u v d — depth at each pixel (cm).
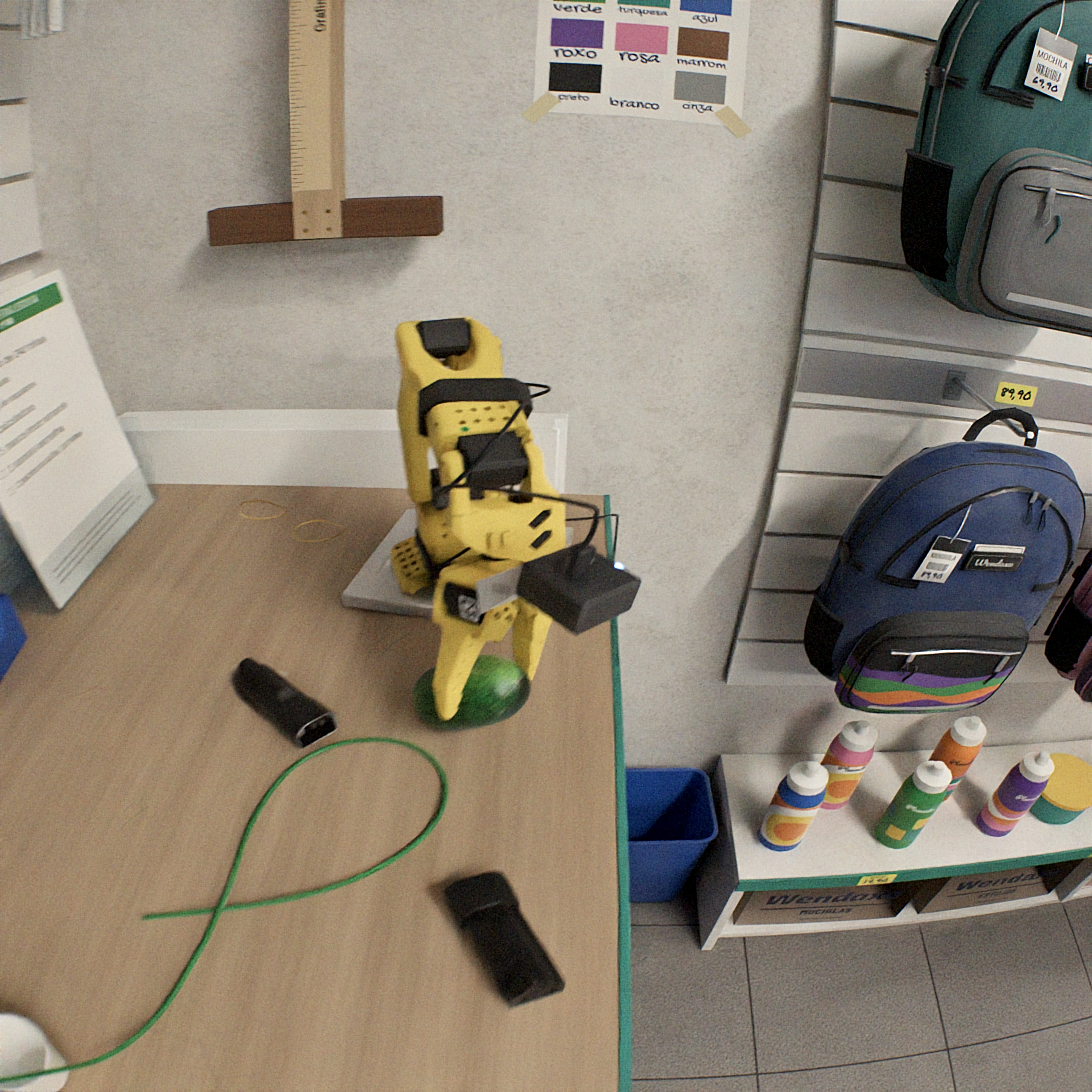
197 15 62.8
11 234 60.4
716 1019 109.6
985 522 72.2
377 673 57.4
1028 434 67.8
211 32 64.3
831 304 80.3
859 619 85.1
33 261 67.7
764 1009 110.7
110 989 32.6
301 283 83.8
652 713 123.8
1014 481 70.6
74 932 35.5
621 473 97.6
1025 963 111.6
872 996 110.7
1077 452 88.8
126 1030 30.5
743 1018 109.4
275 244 80.8
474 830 45.1
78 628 60.3
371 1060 31.1
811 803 101.8
